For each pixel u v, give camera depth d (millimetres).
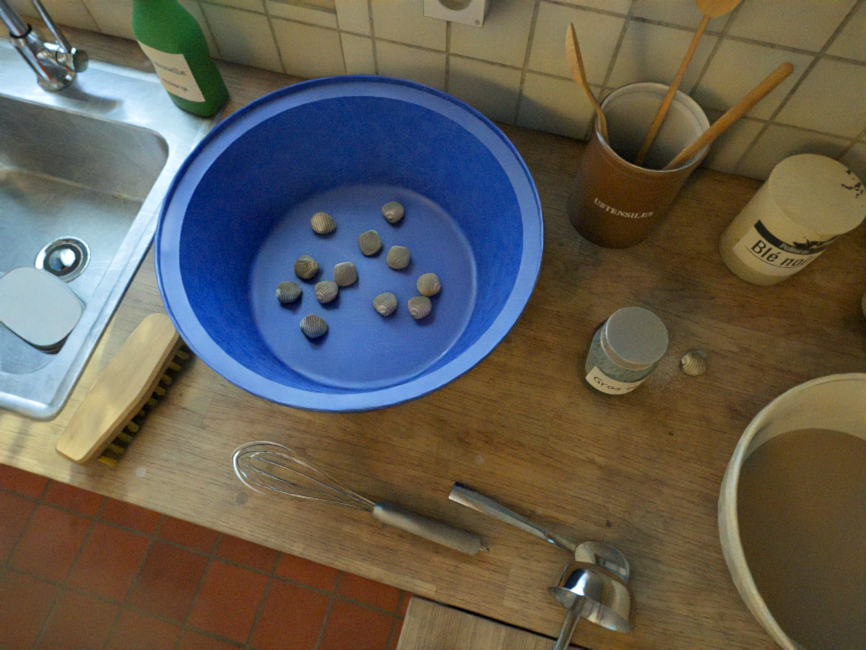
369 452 654
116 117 832
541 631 586
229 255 694
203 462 650
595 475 645
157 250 594
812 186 633
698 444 658
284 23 777
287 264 739
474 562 611
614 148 741
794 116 688
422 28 722
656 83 649
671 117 670
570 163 805
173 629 1396
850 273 740
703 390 682
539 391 681
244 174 691
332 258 743
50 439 659
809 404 586
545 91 758
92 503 1506
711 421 668
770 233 654
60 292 801
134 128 830
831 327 712
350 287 727
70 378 683
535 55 712
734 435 662
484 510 623
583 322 714
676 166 628
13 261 961
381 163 757
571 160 807
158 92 850
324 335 702
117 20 861
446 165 720
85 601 1419
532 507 632
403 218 765
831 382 559
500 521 626
